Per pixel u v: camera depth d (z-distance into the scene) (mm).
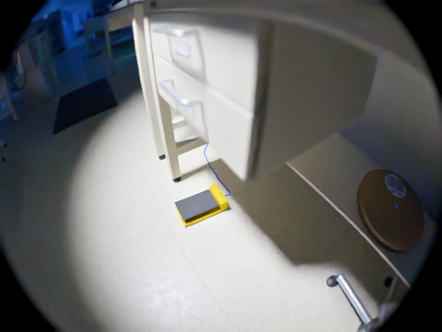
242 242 714
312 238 705
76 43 6213
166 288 586
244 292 578
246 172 350
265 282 599
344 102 411
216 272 634
